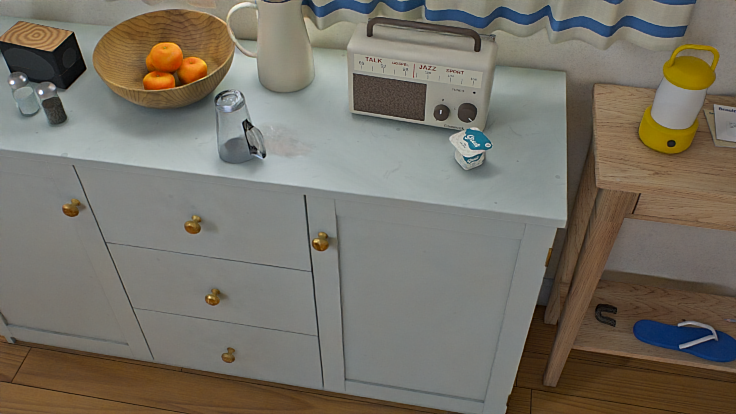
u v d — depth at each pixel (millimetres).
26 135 1410
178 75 1466
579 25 1388
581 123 1640
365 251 1439
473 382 1720
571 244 1810
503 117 1433
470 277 1437
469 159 1305
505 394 1717
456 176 1321
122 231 1527
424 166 1339
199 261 1554
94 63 1400
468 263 1408
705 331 1796
